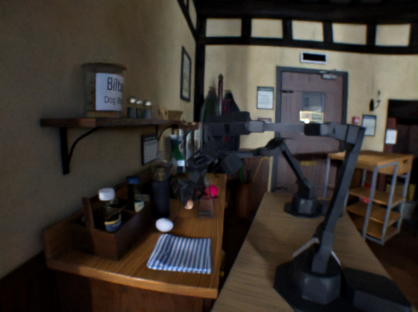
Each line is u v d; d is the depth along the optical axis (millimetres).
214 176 1335
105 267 427
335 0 2210
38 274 425
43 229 441
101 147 710
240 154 812
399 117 2393
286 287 457
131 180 600
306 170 2671
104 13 642
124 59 829
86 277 446
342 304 399
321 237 420
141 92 1040
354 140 365
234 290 465
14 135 371
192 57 2380
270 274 521
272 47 2527
